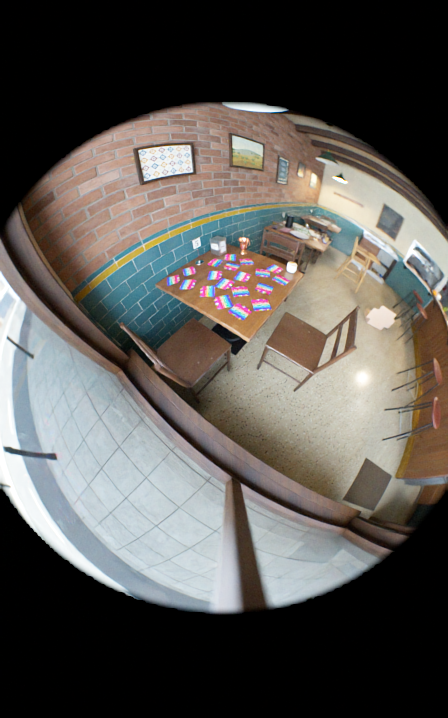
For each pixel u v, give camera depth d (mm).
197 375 990
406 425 1015
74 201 198
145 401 771
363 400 1274
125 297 858
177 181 505
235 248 1186
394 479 714
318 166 978
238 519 250
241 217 1140
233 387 1417
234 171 640
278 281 949
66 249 353
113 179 252
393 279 2120
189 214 778
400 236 1141
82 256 457
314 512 491
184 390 1414
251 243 1570
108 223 448
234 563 89
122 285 784
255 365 1506
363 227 1828
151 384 871
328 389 1364
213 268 1036
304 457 1101
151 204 540
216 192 748
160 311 1207
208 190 695
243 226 1257
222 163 523
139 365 927
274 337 1100
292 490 584
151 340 1318
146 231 662
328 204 1983
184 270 1030
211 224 980
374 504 639
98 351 671
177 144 231
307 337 1097
